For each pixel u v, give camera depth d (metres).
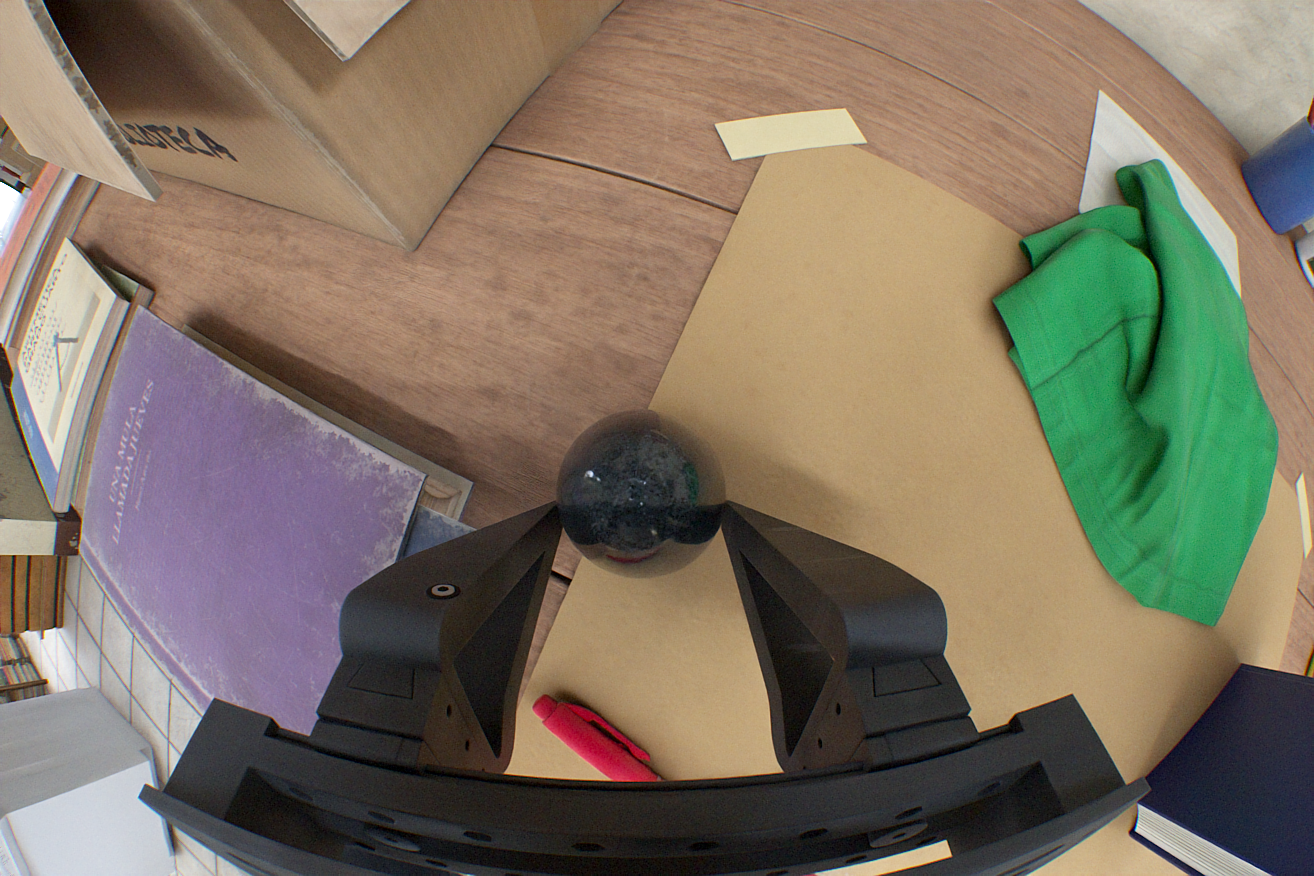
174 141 0.123
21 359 0.164
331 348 0.178
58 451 0.149
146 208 0.203
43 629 0.868
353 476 0.132
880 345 0.170
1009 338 0.169
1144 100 0.191
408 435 0.172
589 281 0.177
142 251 0.197
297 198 0.159
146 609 0.131
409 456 0.168
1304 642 0.134
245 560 0.131
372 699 0.060
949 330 0.170
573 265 0.178
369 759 0.053
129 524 0.135
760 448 0.167
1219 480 0.140
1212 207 0.178
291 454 0.134
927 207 0.177
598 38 0.196
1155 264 0.151
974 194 0.179
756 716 0.156
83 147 0.052
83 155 0.057
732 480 0.166
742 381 0.170
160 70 0.065
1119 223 0.159
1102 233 0.146
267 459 0.134
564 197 0.182
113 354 0.172
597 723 0.157
